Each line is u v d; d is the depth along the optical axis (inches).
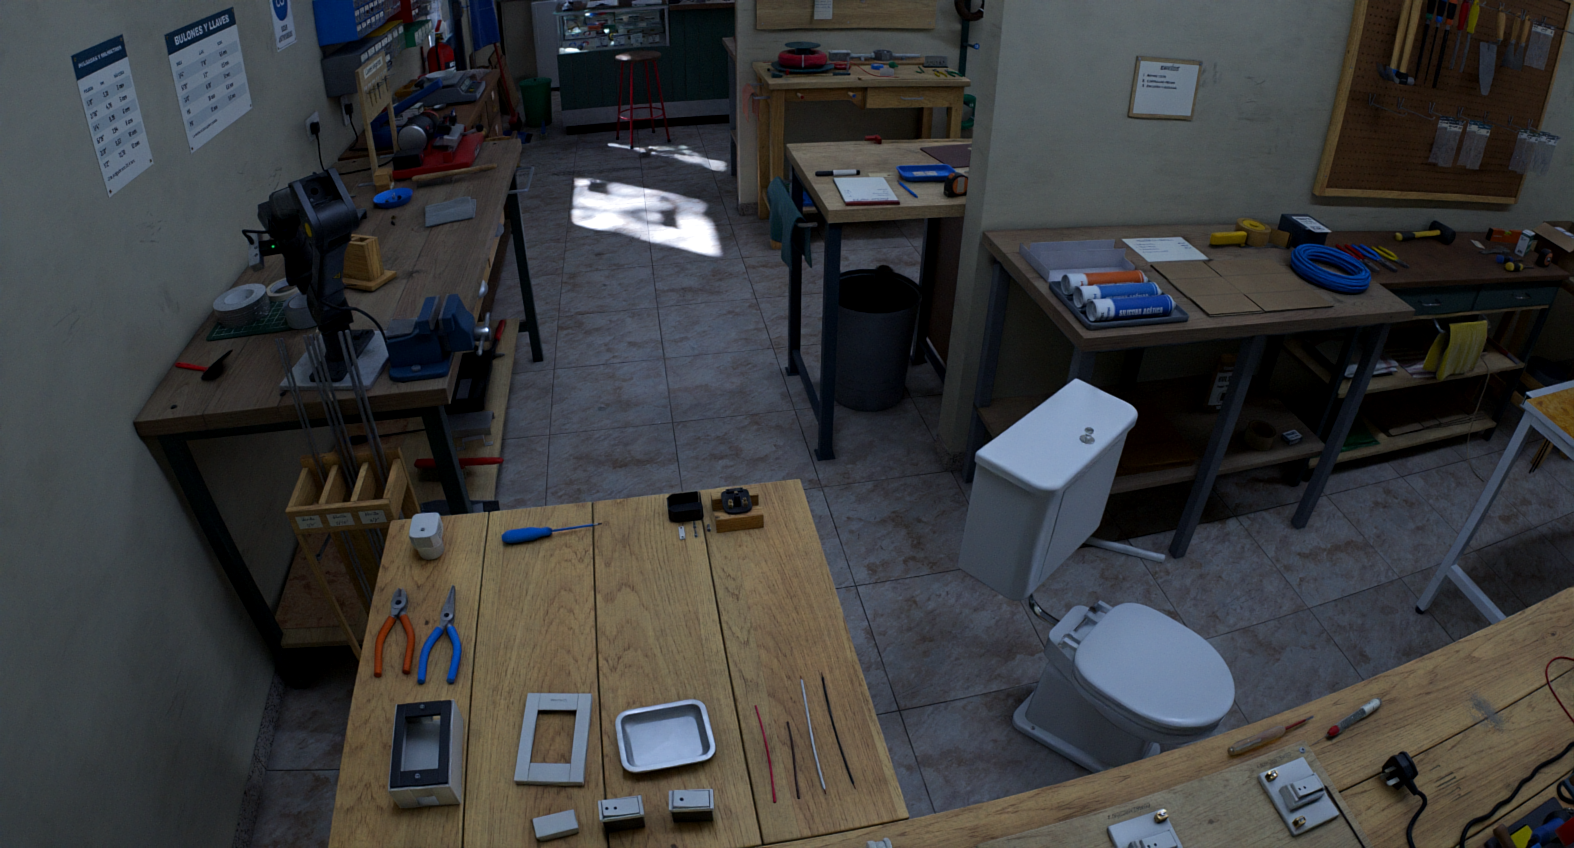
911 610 87.66
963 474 105.50
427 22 139.62
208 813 54.36
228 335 64.93
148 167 57.41
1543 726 33.15
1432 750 33.30
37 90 41.38
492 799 33.08
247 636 68.79
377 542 63.39
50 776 36.72
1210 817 31.53
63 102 44.62
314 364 54.87
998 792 68.99
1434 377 99.00
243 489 72.87
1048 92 80.99
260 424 57.75
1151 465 88.02
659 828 32.51
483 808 32.65
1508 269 91.84
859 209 89.83
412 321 60.36
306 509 54.99
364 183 96.71
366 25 102.95
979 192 87.60
